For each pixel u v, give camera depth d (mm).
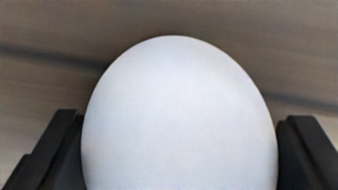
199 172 75
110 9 98
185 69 75
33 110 114
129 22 100
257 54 103
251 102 78
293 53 103
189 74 74
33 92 111
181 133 73
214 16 98
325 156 77
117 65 83
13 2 98
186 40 80
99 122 82
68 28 101
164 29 100
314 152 78
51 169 80
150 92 75
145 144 75
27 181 75
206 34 101
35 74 108
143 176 77
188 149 74
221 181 76
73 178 92
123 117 77
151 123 74
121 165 79
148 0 97
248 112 77
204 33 101
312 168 76
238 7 97
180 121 73
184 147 74
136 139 76
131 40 102
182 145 74
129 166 78
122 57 83
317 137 83
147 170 76
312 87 108
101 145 82
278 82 108
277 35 101
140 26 100
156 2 97
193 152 74
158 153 75
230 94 75
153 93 75
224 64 78
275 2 96
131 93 77
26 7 98
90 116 86
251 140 77
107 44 103
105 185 84
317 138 83
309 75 106
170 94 74
